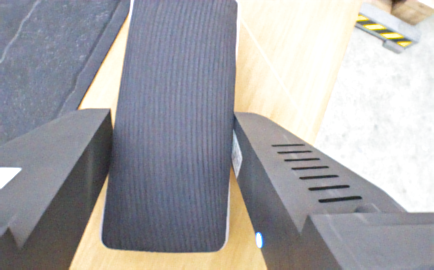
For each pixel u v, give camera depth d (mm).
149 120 96
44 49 136
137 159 95
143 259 128
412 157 1179
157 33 104
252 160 87
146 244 96
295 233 56
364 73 1218
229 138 106
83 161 76
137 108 98
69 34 140
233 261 134
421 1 1102
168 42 102
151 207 94
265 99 152
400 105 1217
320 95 158
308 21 165
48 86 133
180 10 107
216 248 104
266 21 161
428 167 1182
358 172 1127
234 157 112
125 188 95
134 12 113
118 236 97
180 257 130
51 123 91
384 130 1181
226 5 119
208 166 97
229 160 107
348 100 1181
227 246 135
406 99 1227
